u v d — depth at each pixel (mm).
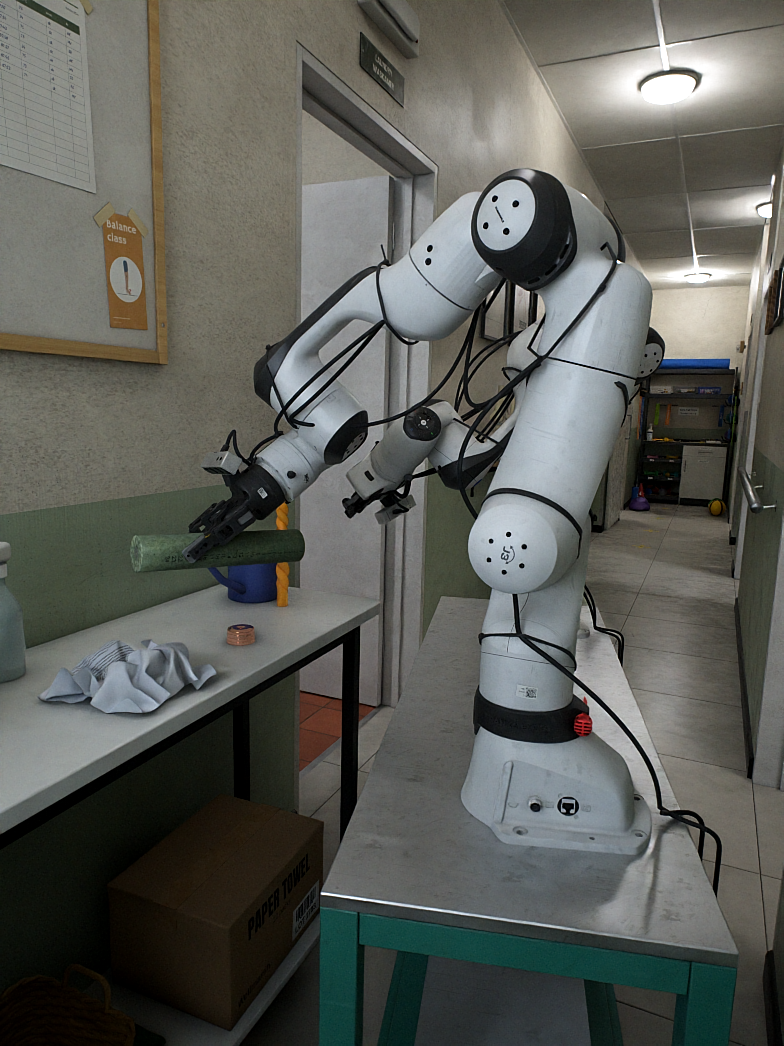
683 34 3176
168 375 1398
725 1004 647
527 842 786
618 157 4722
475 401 3162
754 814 2176
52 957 1266
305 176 2920
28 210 1075
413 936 694
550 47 3320
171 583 1460
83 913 1323
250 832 1428
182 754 1542
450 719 1102
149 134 1279
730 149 4533
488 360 3281
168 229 1362
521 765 800
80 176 1152
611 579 5205
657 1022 1423
